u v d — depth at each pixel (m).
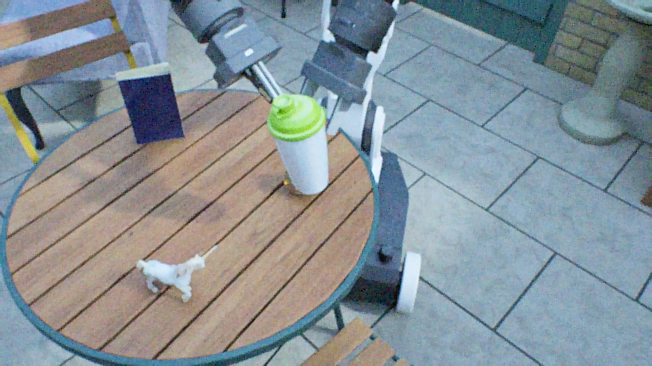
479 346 1.652
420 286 1.805
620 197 2.139
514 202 2.101
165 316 0.882
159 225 1.022
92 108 2.452
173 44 2.872
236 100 1.316
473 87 2.665
